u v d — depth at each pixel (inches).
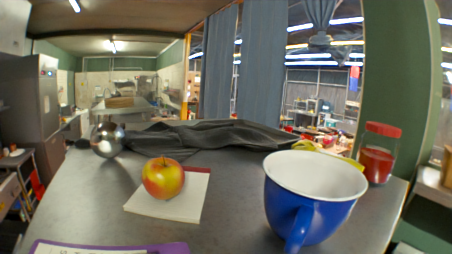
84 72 192.98
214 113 84.64
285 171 8.99
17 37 27.33
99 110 25.99
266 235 7.42
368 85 29.31
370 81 28.77
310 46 37.02
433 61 15.86
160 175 8.29
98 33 93.69
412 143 21.45
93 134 12.22
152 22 95.40
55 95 75.52
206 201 9.97
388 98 25.66
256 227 7.98
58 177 9.57
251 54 58.38
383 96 26.60
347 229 7.16
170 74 164.94
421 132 19.69
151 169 8.43
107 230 6.54
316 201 5.06
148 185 8.30
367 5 24.99
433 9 12.10
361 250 5.56
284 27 45.19
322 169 8.51
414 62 19.36
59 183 8.95
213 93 83.19
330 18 31.56
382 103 26.96
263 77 54.97
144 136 18.85
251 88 60.37
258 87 57.46
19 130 51.72
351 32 102.61
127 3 64.58
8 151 41.73
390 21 21.61
